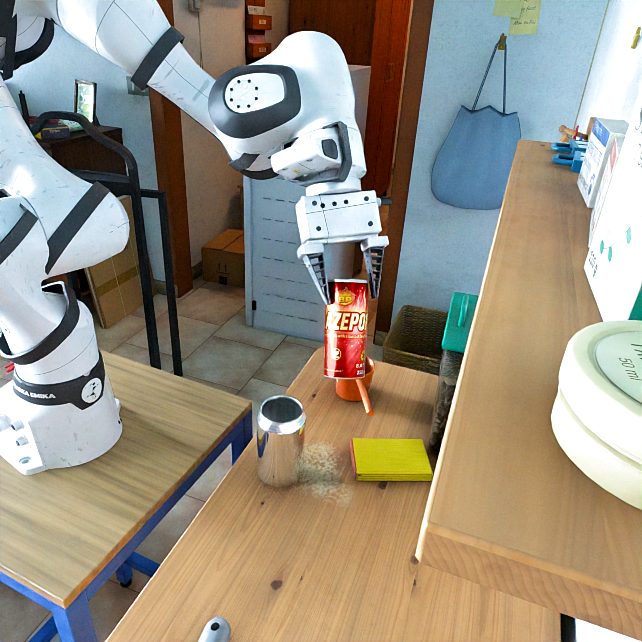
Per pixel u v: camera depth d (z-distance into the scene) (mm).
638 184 249
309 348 2503
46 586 627
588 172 464
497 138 1926
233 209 3381
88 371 766
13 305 657
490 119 1913
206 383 2225
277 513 694
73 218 673
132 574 1422
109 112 2537
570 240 368
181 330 2590
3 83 702
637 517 157
